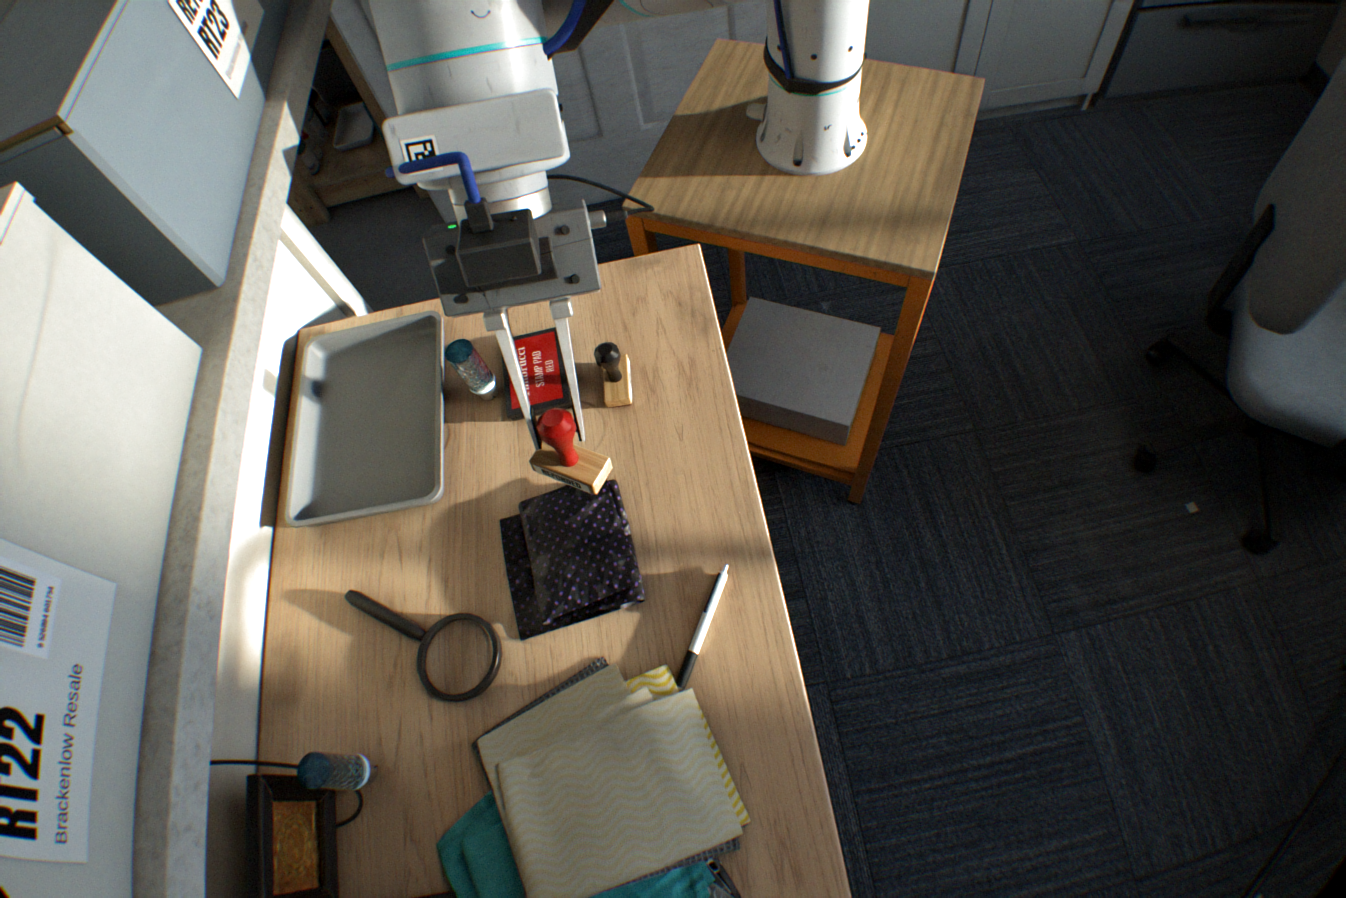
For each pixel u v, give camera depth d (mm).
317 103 2309
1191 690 1330
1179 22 1833
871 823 1313
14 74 259
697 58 1794
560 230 447
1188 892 1154
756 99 1067
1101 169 2005
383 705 671
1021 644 1430
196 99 324
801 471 1684
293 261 944
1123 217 1911
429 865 596
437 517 761
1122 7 1780
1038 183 2009
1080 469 1589
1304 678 1294
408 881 591
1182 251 1832
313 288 988
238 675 669
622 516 720
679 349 822
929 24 1791
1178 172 1965
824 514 1626
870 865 1278
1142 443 1595
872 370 1620
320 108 2327
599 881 536
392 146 367
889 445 1685
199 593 255
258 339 329
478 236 380
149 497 256
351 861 604
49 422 215
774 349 1565
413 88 378
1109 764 1294
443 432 804
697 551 704
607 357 739
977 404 1704
